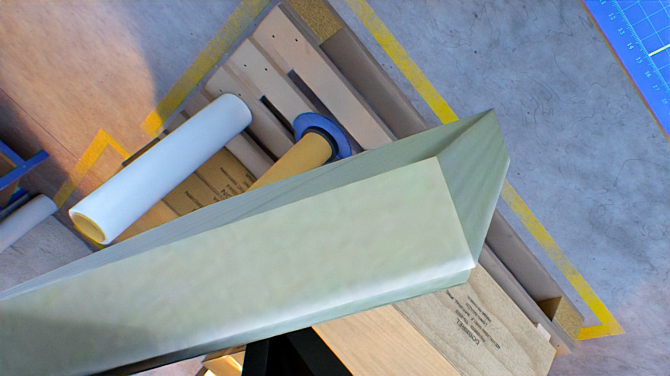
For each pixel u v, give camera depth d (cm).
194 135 140.3
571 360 196.1
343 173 12.4
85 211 120.3
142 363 10.9
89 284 10.4
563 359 197.6
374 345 148.2
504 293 158.4
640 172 134.2
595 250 156.9
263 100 170.1
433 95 143.4
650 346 174.6
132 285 10.3
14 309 10.8
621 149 132.1
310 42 130.0
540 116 134.9
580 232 154.7
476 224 10.5
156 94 189.3
